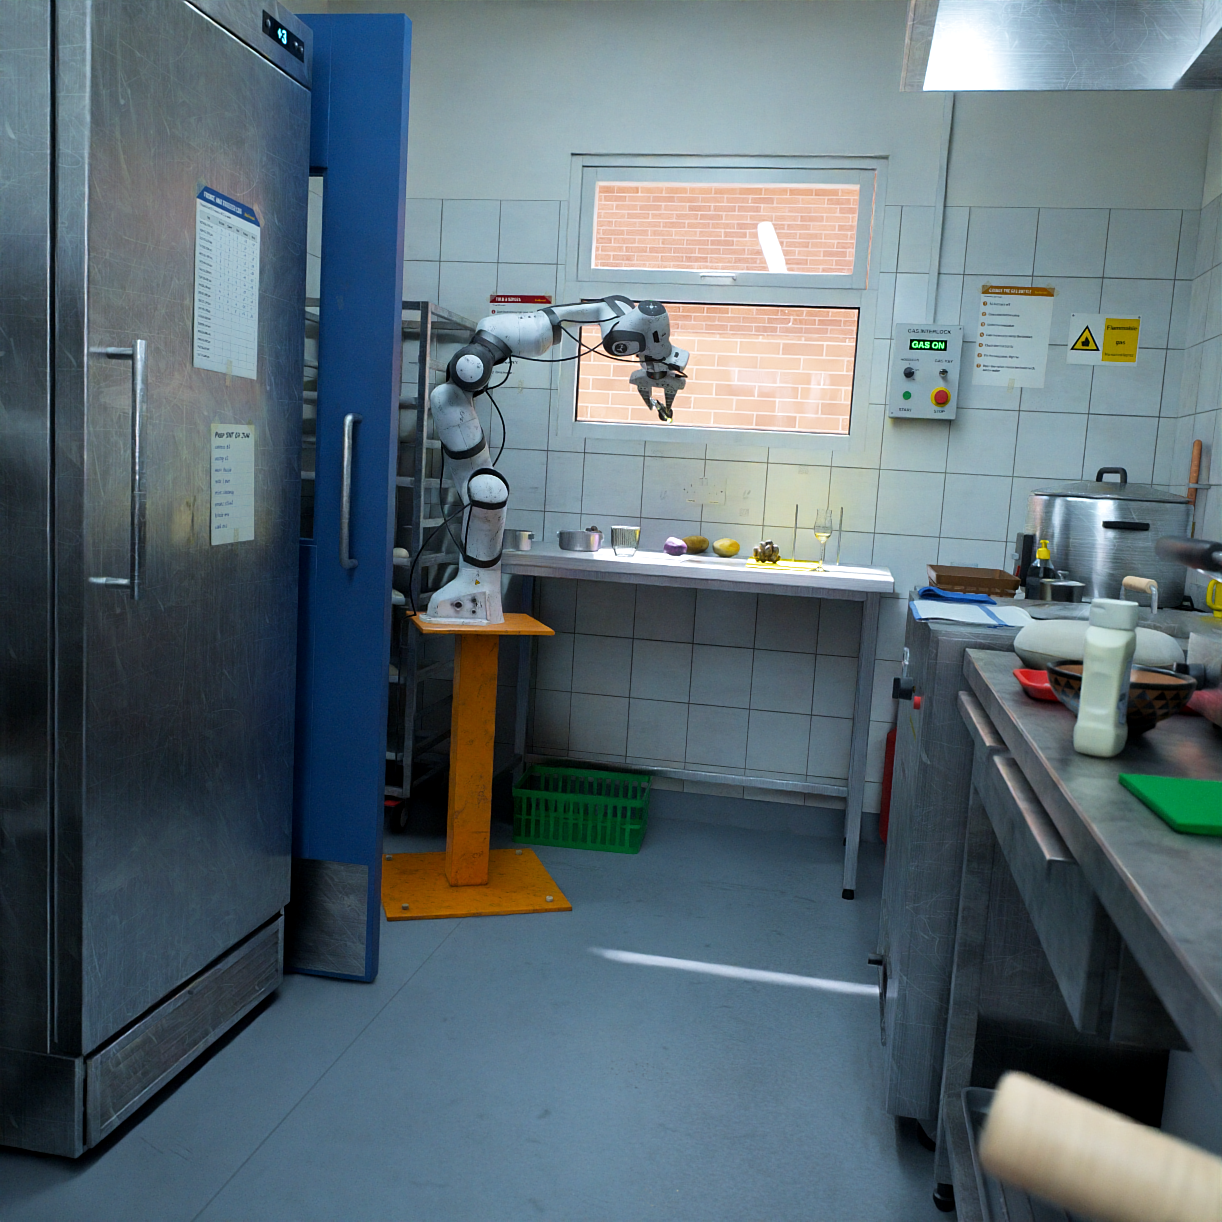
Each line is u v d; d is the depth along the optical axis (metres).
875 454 3.658
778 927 3.020
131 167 1.734
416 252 3.878
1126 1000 0.931
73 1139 1.817
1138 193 3.434
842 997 2.628
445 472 3.939
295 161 2.221
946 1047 1.852
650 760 3.906
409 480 3.482
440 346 3.896
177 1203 1.776
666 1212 1.824
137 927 1.909
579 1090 2.168
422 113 3.825
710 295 3.727
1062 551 2.770
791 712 3.796
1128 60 2.448
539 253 3.798
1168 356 3.464
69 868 1.766
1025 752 1.186
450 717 4.029
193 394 1.944
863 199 3.613
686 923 3.010
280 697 2.338
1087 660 1.101
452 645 4.000
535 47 3.731
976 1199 1.570
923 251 3.567
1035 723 1.248
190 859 2.053
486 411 3.889
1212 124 3.360
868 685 3.178
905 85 2.507
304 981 2.550
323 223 2.386
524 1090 2.156
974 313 3.557
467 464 3.038
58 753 1.749
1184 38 2.423
